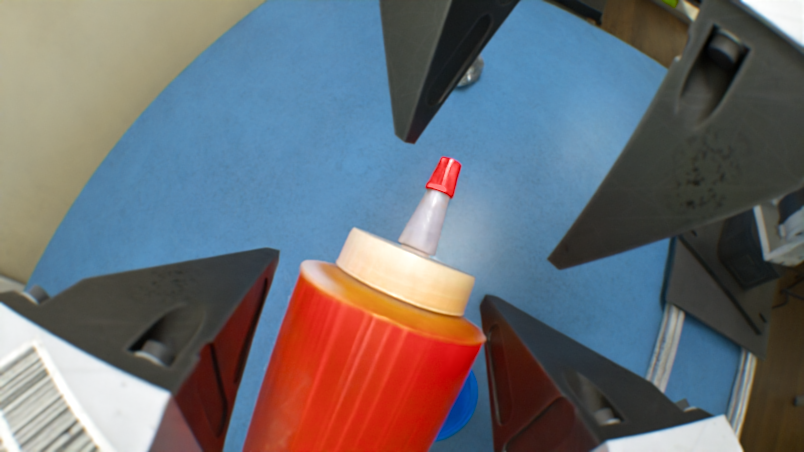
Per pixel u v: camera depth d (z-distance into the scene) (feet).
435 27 0.244
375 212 1.193
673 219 0.172
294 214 1.176
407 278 0.284
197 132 1.305
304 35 1.568
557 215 1.224
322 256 1.122
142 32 1.325
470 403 0.722
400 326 0.253
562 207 1.238
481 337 0.320
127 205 1.151
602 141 1.385
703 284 1.042
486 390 0.973
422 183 1.247
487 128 1.364
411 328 0.256
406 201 1.215
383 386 0.250
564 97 1.476
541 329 0.286
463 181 1.259
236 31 1.593
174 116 1.341
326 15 1.644
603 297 1.104
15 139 0.881
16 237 1.030
